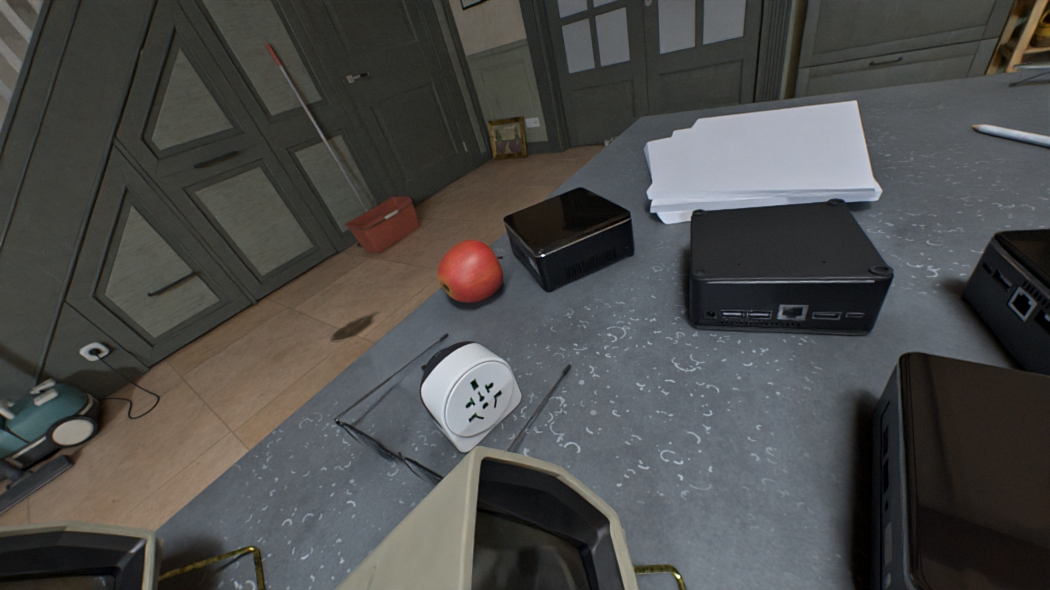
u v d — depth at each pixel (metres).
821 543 0.168
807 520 0.176
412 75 3.118
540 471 0.137
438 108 3.394
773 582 0.162
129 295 1.983
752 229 0.294
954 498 0.129
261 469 0.285
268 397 1.627
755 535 0.176
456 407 0.229
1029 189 0.326
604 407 0.254
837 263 0.240
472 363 0.231
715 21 2.497
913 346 0.234
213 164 2.173
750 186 0.395
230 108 2.194
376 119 2.928
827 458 0.195
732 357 0.261
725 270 0.261
